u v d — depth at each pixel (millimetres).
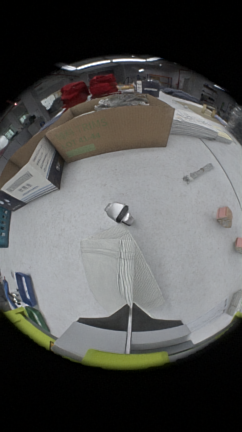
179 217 214
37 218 252
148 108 161
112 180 263
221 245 177
